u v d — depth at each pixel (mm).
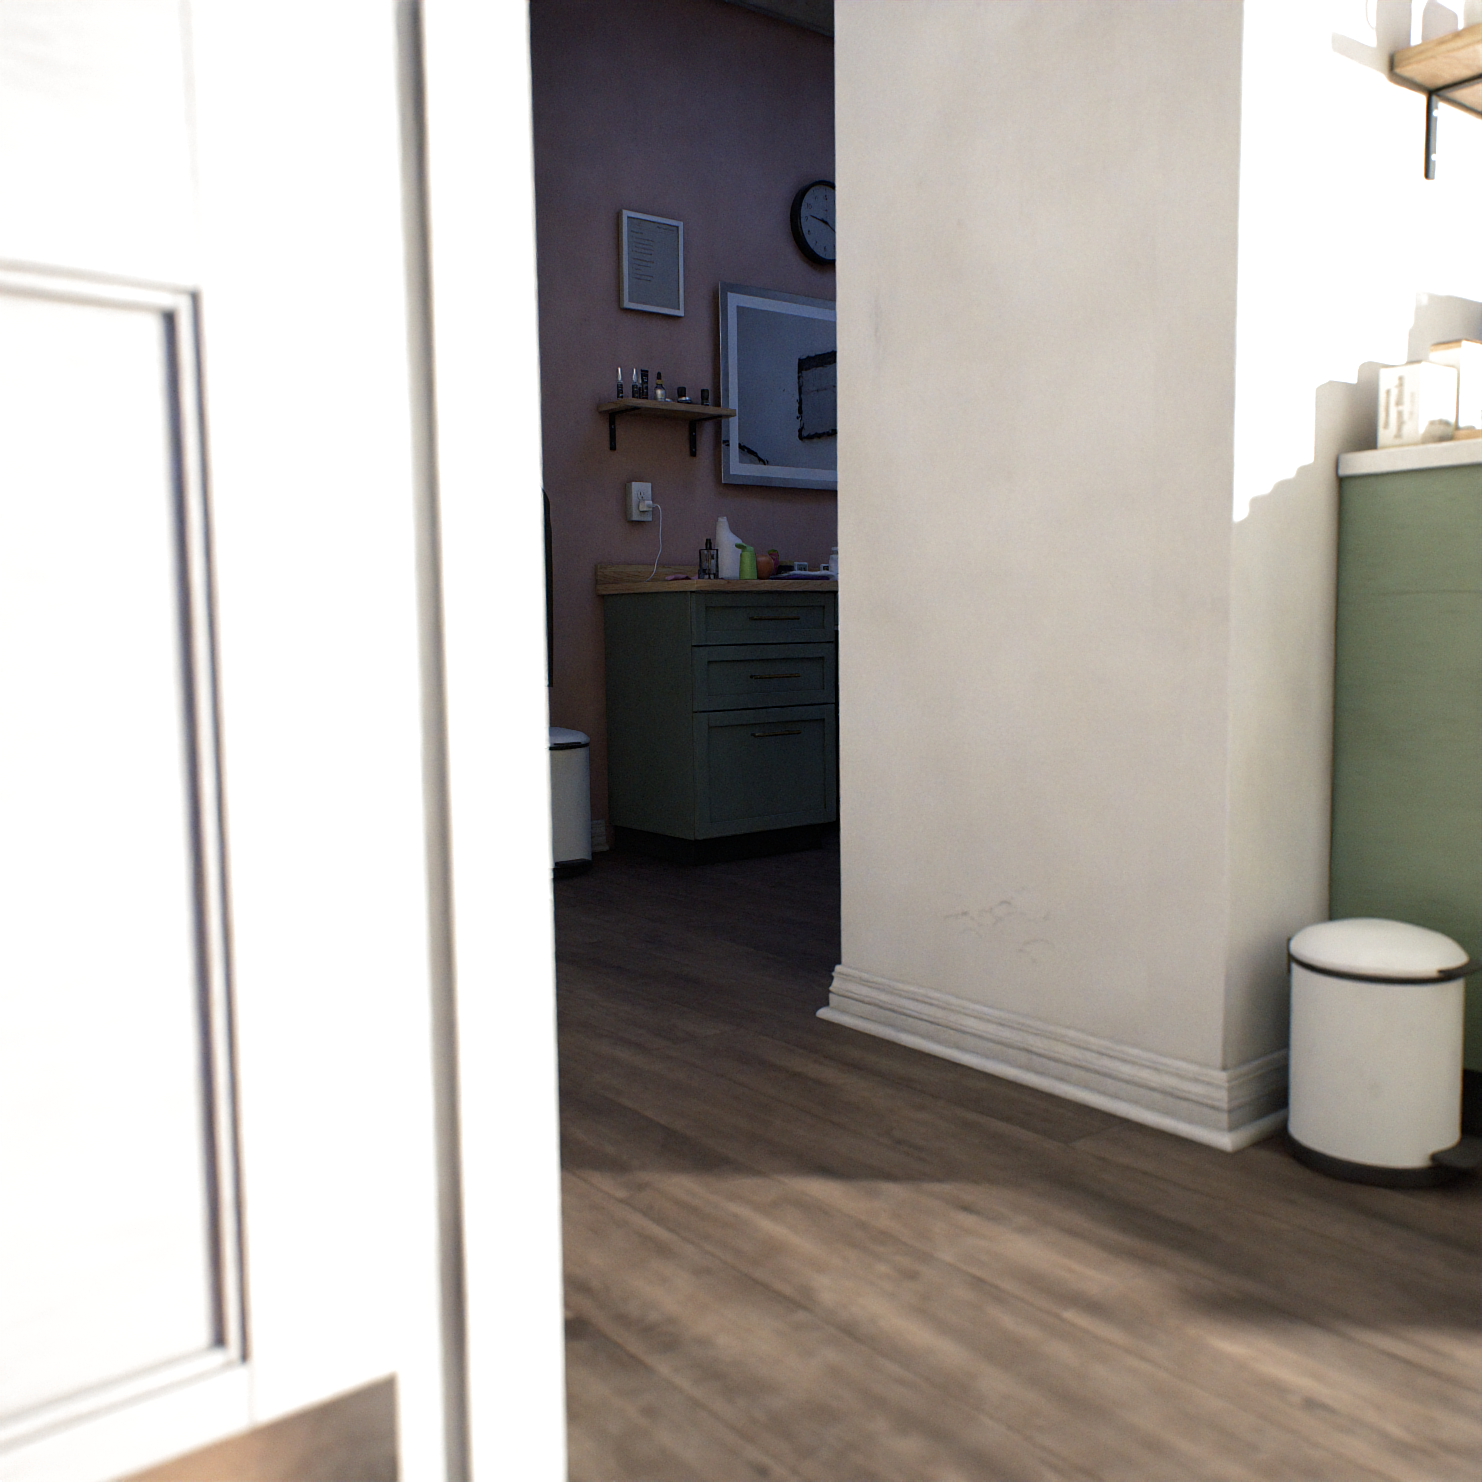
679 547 4297
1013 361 1997
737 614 3856
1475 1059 1794
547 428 3983
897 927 2264
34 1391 777
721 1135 1847
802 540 4606
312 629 841
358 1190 882
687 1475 1116
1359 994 1647
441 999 962
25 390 744
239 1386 841
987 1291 1411
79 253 748
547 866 1022
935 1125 1872
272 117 808
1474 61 1863
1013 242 1984
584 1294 1417
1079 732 1948
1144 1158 1750
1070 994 1991
